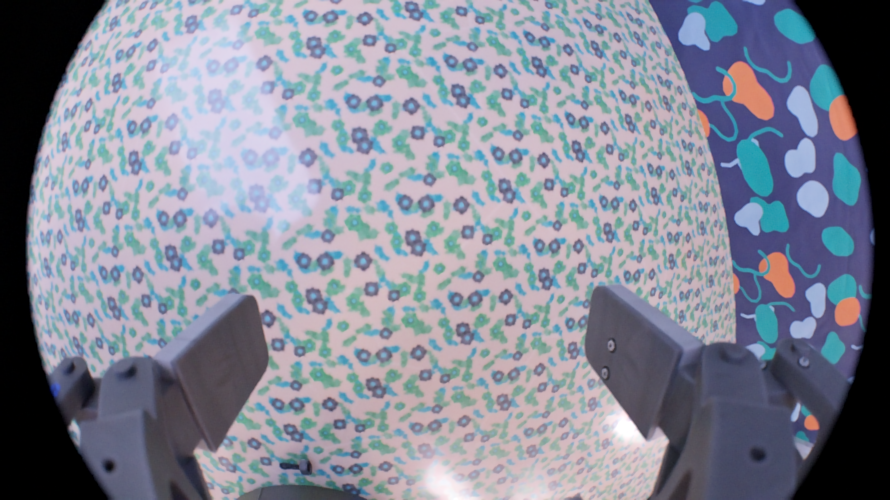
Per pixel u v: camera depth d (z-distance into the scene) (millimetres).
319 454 286
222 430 55
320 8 243
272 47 236
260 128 244
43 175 147
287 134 252
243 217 248
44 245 158
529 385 351
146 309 221
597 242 359
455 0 281
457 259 309
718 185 440
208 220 237
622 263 375
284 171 255
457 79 291
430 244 300
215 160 234
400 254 293
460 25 286
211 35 213
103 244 199
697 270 435
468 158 303
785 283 369
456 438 331
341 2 248
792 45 192
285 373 270
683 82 395
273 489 263
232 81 229
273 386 267
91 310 195
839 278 248
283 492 260
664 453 50
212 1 205
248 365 72
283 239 261
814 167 251
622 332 70
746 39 260
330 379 284
